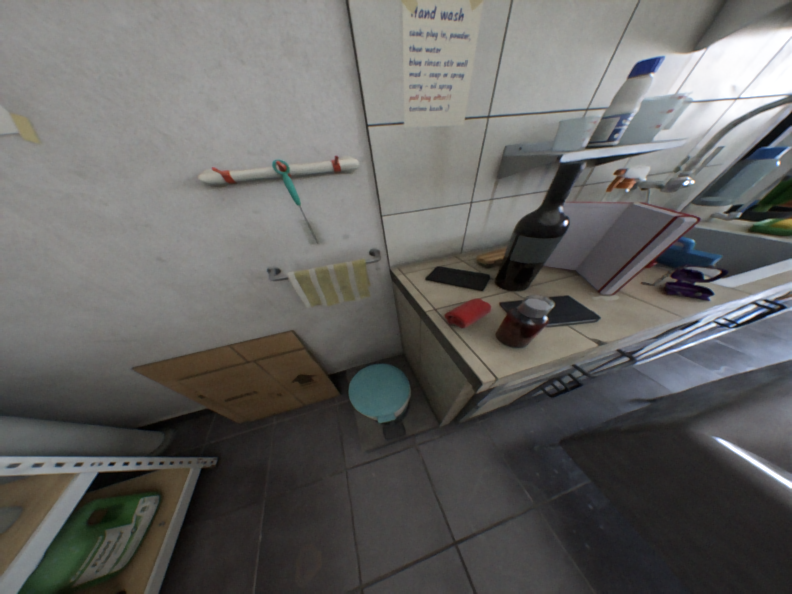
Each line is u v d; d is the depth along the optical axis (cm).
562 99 41.2
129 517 60.2
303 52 28.4
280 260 51.0
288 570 60.4
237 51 26.9
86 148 29.3
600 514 64.3
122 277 43.6
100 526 55.0
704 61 43.4
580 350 33.1
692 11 36.5
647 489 39.5
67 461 48.4
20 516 43.9
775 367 48.3
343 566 60.2
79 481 49.1
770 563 27.4
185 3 23.5
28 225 33.6
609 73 40.1
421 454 80.9
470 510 67.3
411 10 27.8
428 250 61.5
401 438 79.4
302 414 97.8
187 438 93.1
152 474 73.8
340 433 89.6
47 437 62.5
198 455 87.1
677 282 43.1
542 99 40.2
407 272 59.6
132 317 51.3
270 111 31.7
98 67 25.0
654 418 40.4
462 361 34.3
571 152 35.8
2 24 21.6
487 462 77.2
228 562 62.6
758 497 26.9
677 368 101.0
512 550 60.0
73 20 22.5
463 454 79.8
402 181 44.4
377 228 52.0
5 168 28.7
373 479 75.8
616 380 98.7
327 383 94.5
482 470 75.4
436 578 57.2
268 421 96.3
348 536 64.9
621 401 90.8
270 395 88.5
